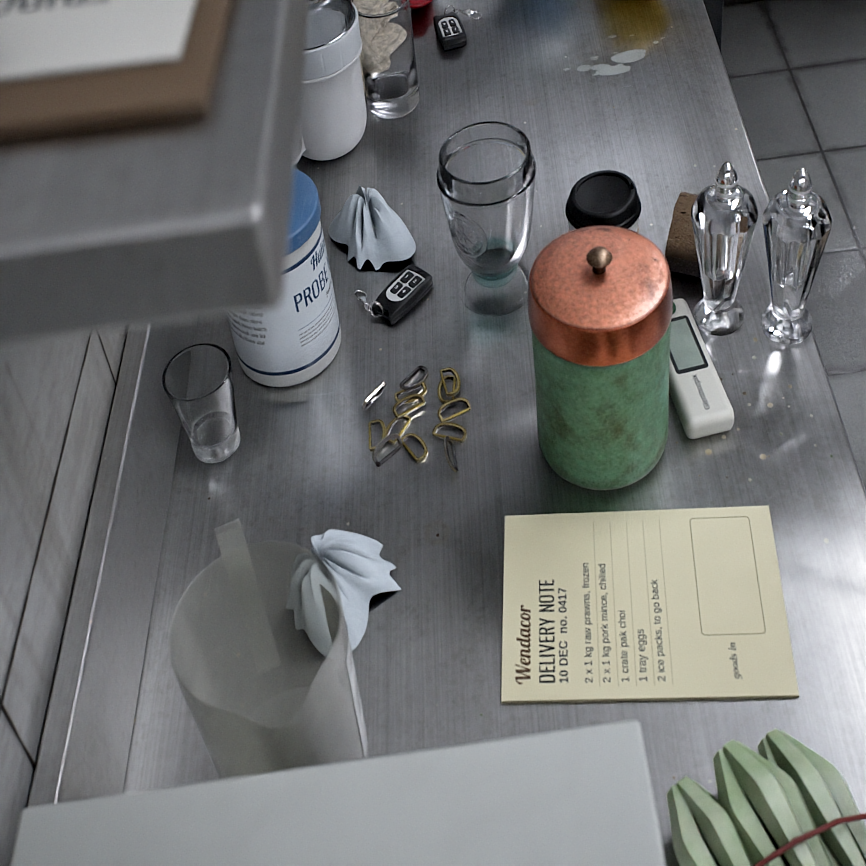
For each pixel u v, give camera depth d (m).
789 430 0.969
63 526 0.825
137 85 0.294
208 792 0.584
